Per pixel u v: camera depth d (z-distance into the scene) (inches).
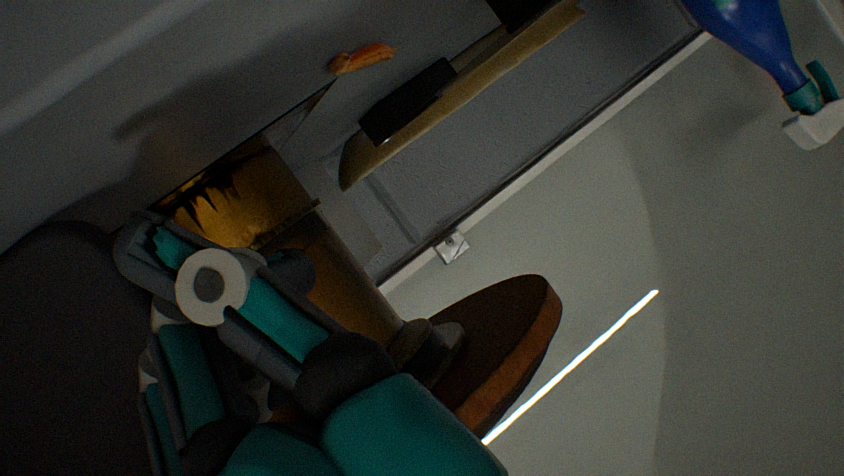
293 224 13.73
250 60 7.21
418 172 36.36
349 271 14.20
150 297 7.37
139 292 7.31
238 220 13.20
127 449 7.39
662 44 40.17
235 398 5.19
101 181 7.54
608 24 39.53
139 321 7.29
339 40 9.33
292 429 4.94
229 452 4.85
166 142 7.98
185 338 5.58
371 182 35.79
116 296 7.27
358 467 4.65
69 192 7.03
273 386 6.94
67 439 7.38
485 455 4.82
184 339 5.57
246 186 13.45
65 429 7.37
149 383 6.04
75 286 7.27
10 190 5.69
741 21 34.15
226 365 5.47
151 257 5.34
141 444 7.38
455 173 36.78
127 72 5.13
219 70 6.77
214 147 10.30
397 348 13.99
